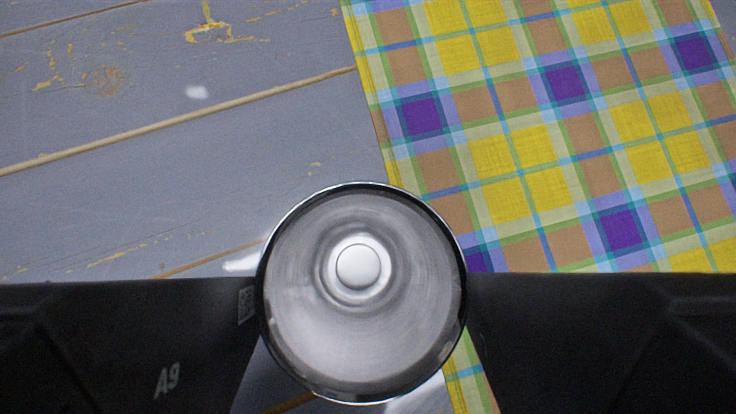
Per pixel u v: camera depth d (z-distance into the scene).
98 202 0.195
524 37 0.231
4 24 0.210
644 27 0.239
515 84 0.224
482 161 0.213
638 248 0.210
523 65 0.227
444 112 0.217
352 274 0.197
